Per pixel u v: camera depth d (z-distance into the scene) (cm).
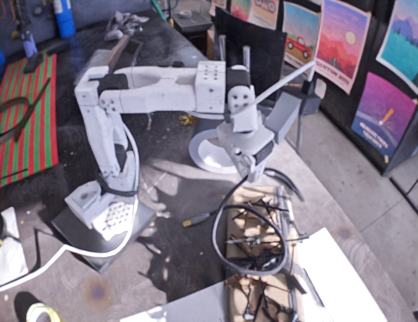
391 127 150.3
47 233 44.9
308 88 32.5
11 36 93.9
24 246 42.7
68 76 79.6
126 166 39.5
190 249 44.1
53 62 86.9
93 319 35.6
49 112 67.2
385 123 153.9
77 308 36.5
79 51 91.5
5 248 41.8
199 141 48.4
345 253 42.6
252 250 40.6
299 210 48.6
